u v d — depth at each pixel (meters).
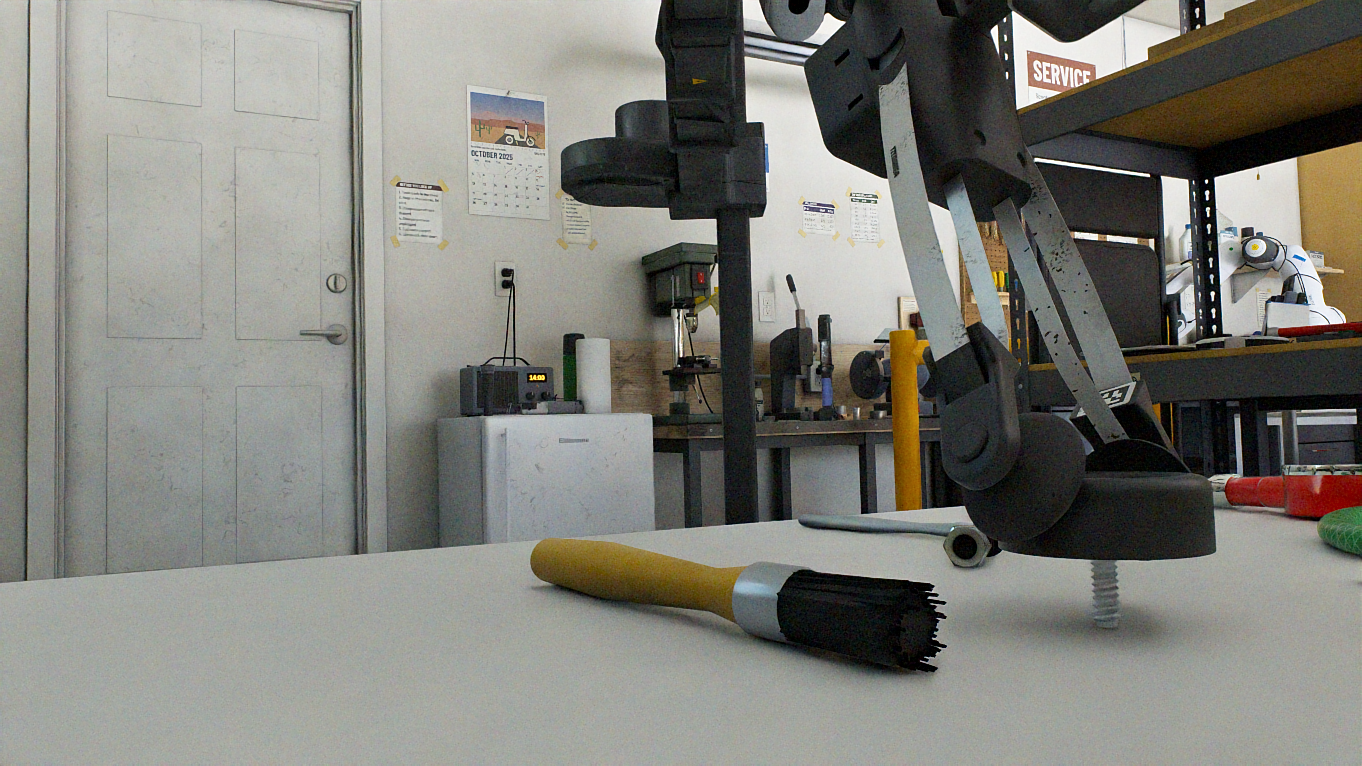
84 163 2.757
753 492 1.118
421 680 0.252
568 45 3.418
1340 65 1.678
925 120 0.342
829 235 3.905
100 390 2.745
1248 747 0.185
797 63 3.388
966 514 0.634
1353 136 1.933
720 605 0.294
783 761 0.185
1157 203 2.224
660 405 3.483
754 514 1.117
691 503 2.901
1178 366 1.607
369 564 0.473
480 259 3.227
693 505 2.903
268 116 2.992
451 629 0.314
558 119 3.385
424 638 0.302
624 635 0.299
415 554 0.506
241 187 2.943
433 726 0.212
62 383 2.674
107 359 2.757
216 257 2.903
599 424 2.771
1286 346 1.455
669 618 0.323
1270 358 1.473
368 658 0.277
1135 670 0.242
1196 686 0.227
